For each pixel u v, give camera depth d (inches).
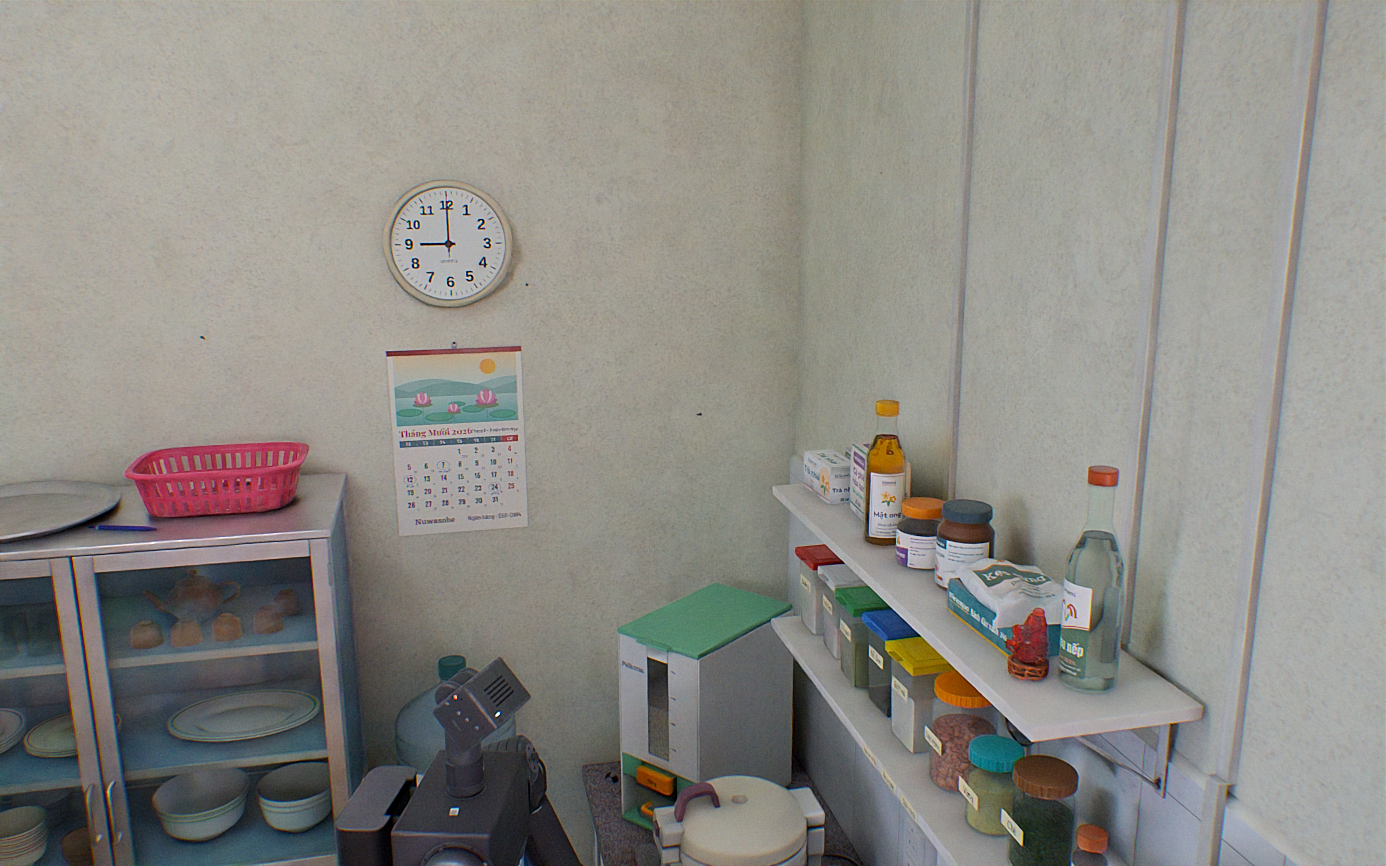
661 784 99.54
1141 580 57.12
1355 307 42.81
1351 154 42.59
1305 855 46.78
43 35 89.83
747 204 106.31
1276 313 46.15
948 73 75.12
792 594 114.97
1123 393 57.75
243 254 96.89
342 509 101.09
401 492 104.51
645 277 105.56
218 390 98.86
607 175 102.66
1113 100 57.20
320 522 87.76
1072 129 61.00
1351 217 42.76
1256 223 47.72
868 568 70.02
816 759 110.18
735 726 101.12
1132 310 56.61
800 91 105.12
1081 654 52.82
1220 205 49.85
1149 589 56.50
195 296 96.73
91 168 92.70
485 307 102.70
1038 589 57.71
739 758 102.39
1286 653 47.38
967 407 75.10
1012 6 66.49
